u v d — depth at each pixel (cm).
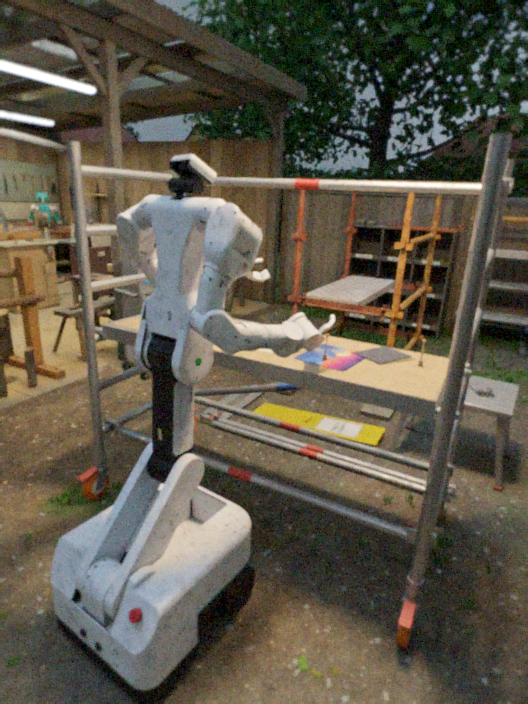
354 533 221.1
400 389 154.7
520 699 150.2
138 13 340.2
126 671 138.1
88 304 206.6
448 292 554.2
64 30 317.6
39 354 391.2
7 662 154.2
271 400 361.3
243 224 122.0
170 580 142.9
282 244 666.4
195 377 144.5
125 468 264.2
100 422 226.9
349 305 348.1
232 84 495.5
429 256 428.6
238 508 177.1
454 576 198.4
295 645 164.4
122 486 248.1
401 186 187.0
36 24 376.7
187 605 142.7
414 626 164.7
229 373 411.8
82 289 204.0
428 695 150.0
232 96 649.0
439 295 527.8
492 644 168.5
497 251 483.4
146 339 148.6
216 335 125.1
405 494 252.5
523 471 280.0
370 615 177.8
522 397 389.6
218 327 124.7
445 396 139.2
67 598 151.0
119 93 368.4
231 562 159.9
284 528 222.2
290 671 155.4
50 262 594.2
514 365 468.0
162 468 155.0
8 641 161.2
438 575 198.5
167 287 140.3
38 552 200.8
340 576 195.0
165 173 241.5
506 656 164.3
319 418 328.1
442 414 141.1
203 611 152.0
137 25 399.6
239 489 250.1
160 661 136.9
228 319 125.5
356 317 583.1
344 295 368.7
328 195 615.7
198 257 140.7
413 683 153.5
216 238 121.1
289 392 369.1
